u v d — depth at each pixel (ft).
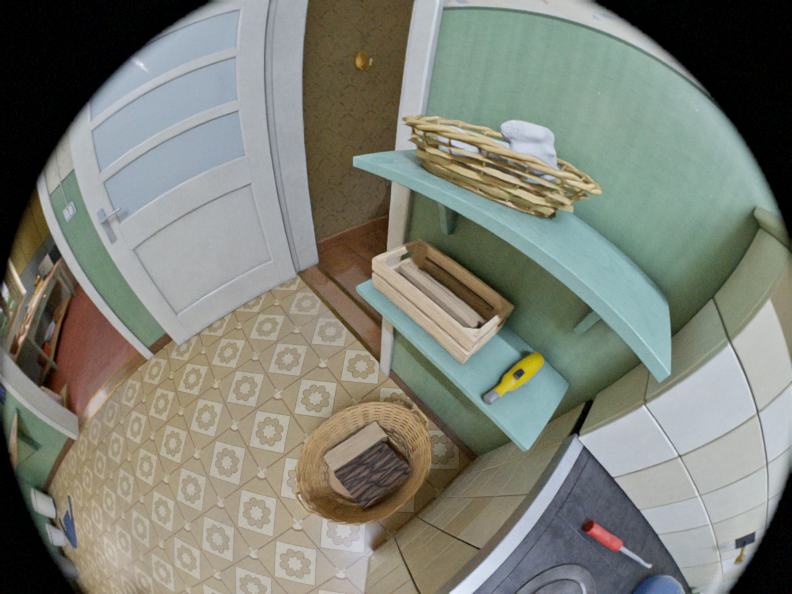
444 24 0.464
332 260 5.895
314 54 1.852
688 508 0.560
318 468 3.154
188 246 3.093
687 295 0.632
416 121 0.710
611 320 0.598
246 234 3.851
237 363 4.201
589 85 0.387
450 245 1.769
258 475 3.252
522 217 0.780
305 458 2.793
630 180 0.603
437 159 0.819
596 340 1.249
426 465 2.876
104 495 1.982
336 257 5.968
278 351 4.433
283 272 5.117
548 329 1.516
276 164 3.248
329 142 3.830
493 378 1.547
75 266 1.299
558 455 1.231
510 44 0.429
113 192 1.249
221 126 1.949
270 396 3.964
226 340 4.430
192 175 2.253
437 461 3.706
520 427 1.386
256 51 1.080
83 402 2.798
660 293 0.734
